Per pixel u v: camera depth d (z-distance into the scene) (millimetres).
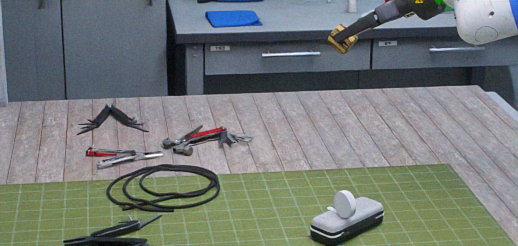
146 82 3101
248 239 2004
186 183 2250
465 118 2662
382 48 3100
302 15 3170
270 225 2063
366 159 2394
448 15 3196
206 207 2137
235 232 2031
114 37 3040
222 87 3675
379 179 2285
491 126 2610
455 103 2771
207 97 2787
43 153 2401
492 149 2464
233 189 2223
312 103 2754
